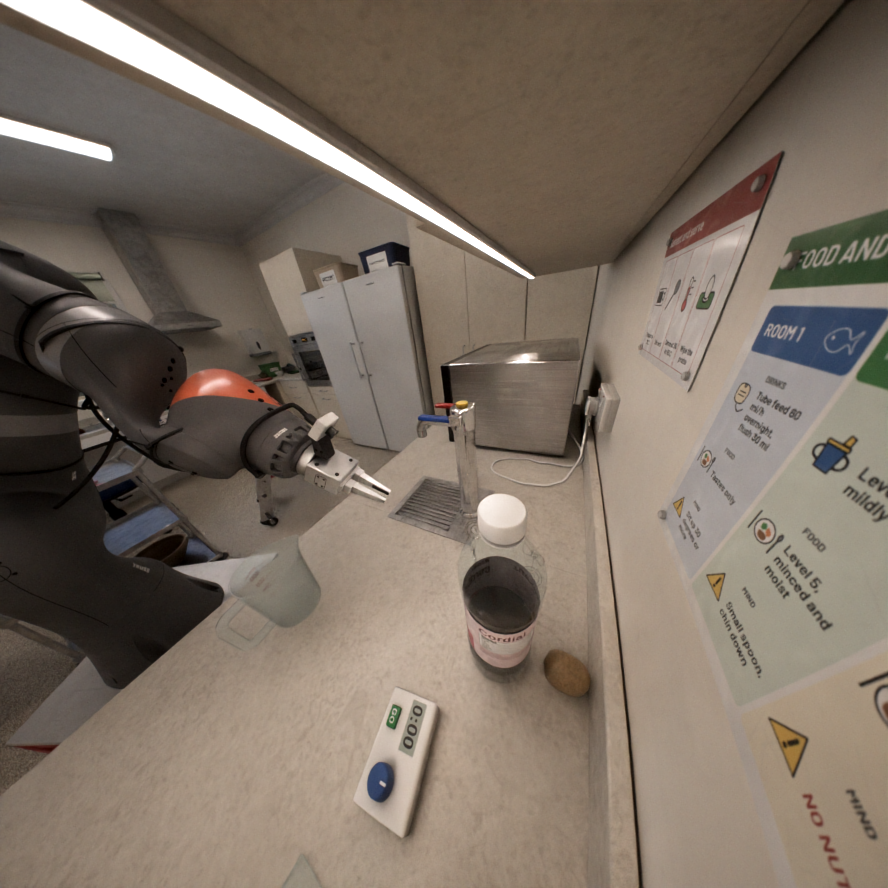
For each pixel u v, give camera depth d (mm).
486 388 664
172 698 291
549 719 244
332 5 78
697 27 96
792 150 115
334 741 247
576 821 188
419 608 364
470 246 401
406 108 126
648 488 248
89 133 1260
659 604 188
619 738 186
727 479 135
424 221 278
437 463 738
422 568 425
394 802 194
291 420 343
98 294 2077
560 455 665
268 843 192
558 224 345
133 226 2079
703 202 208
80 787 223
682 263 236
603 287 953
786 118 120
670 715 148
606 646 242
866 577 67
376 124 134
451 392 727
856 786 58
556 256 563
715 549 135
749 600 107
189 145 1501
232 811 208
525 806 198
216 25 77
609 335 645
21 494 347
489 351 817
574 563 398
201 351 2829
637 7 88
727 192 169
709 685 122
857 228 81
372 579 417
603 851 150
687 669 142
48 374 278
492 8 85
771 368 115
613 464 406
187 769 234
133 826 201
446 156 170
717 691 116
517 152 175
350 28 86
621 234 433
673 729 142
